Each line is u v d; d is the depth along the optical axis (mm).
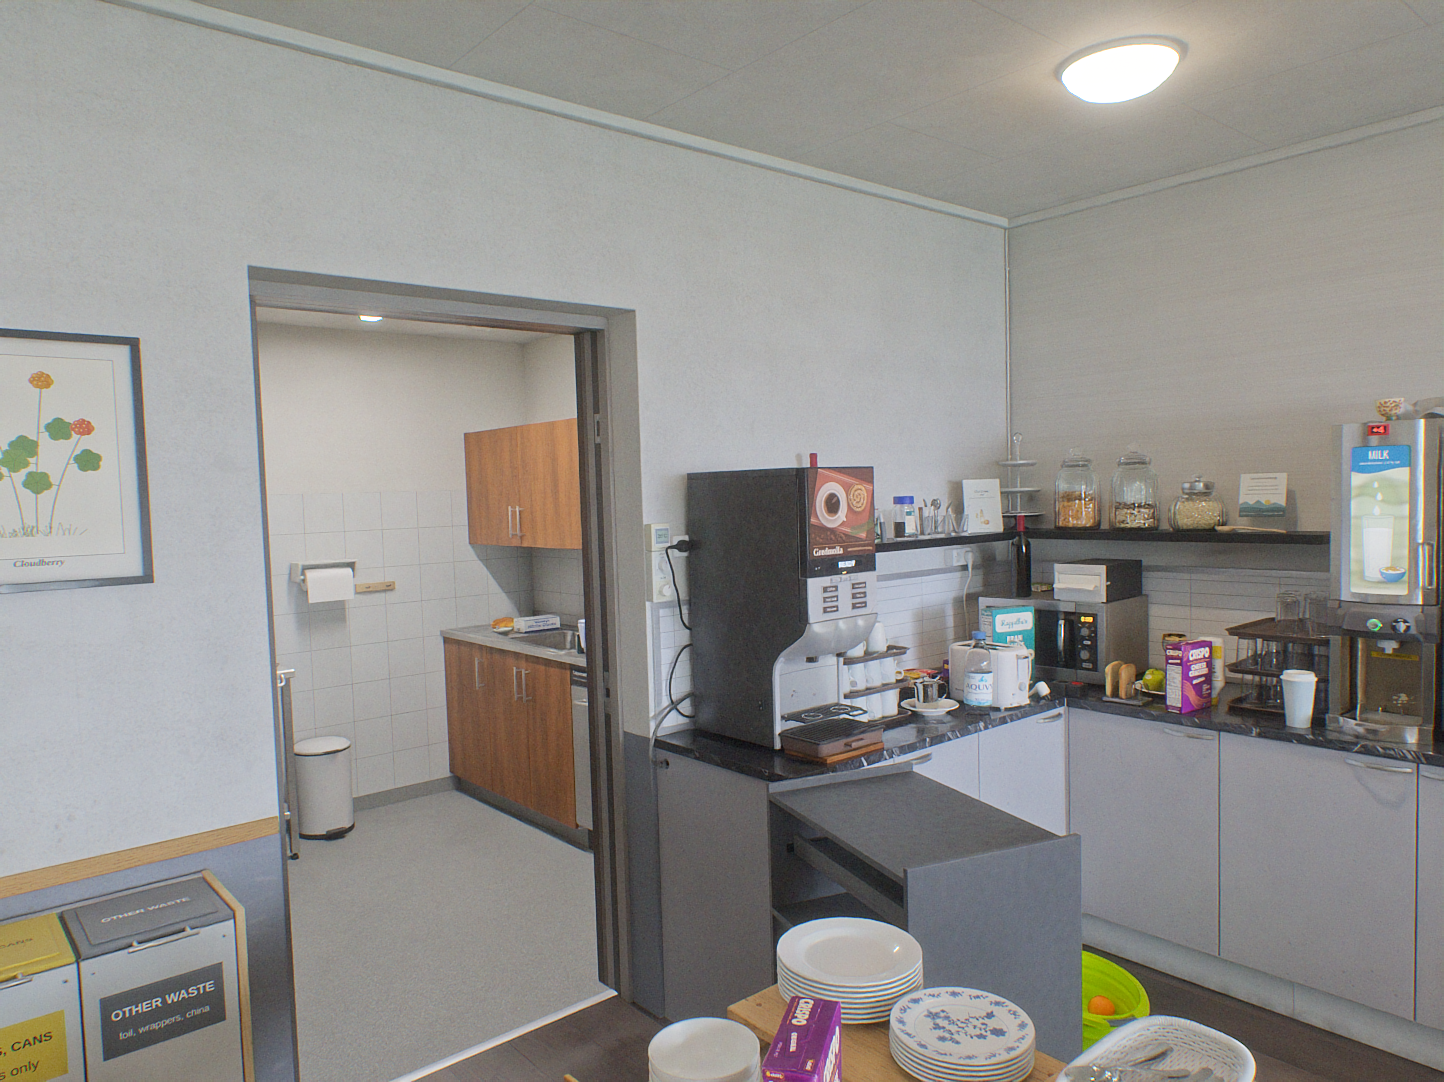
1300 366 3314
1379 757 2684
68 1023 1798
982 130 3047
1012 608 3529
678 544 2980
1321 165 3231
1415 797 2626
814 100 2770
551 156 2734
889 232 3654
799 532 2655
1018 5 2252
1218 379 3518
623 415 3012
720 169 3125
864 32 2364
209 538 2203
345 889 4148
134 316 2098
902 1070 1320
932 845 1966
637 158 2919
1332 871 2790
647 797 3038
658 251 2977
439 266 2533
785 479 2683
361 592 5158
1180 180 3542
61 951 1817
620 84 2622
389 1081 2770
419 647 5370
